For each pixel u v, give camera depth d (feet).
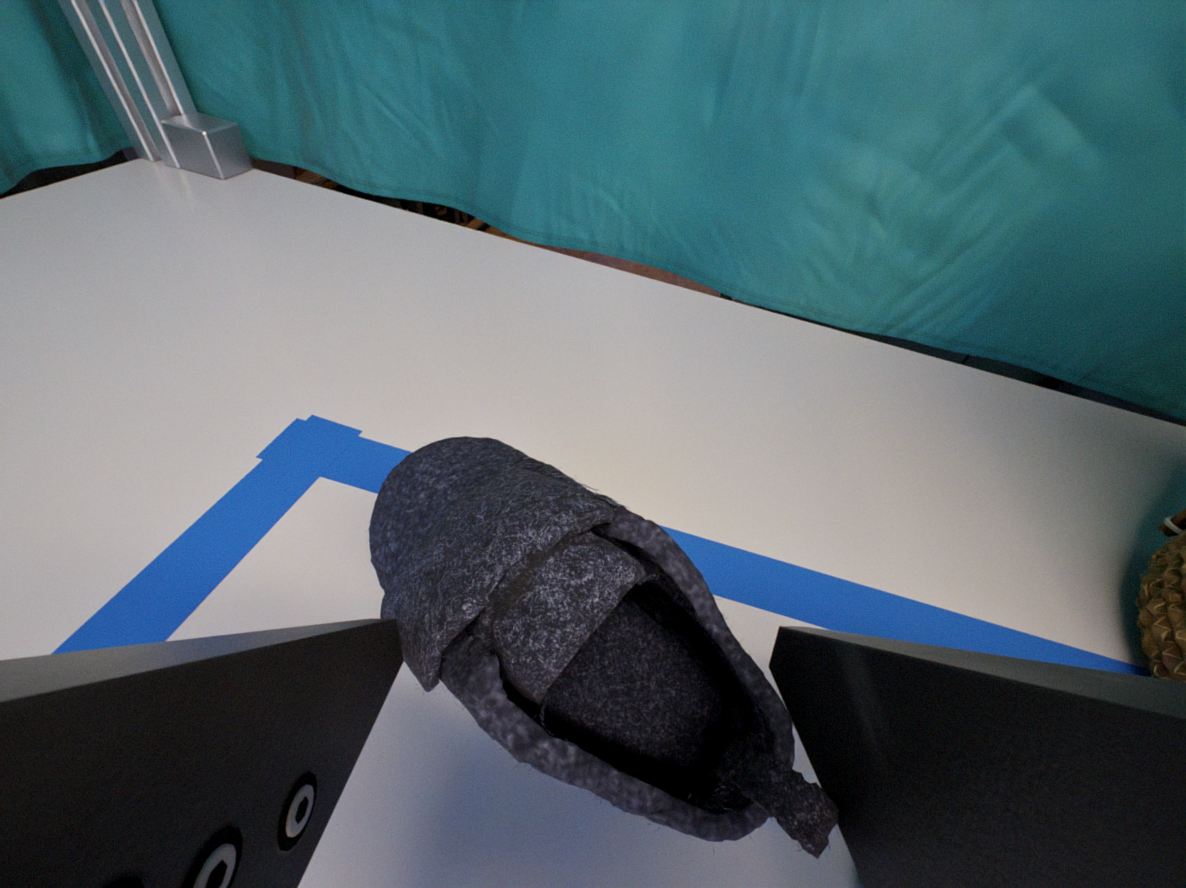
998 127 0.955
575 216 1.306
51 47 1.131
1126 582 0.849
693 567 0.312
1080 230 1.071
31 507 0.628
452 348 0.988
